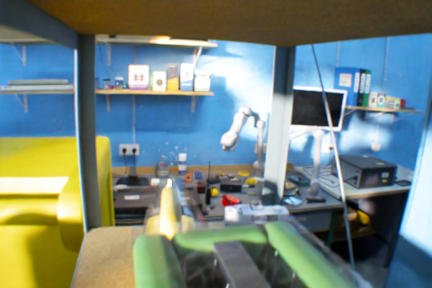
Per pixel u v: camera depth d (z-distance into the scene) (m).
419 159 0.293
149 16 0.319
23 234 0.793
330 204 1.920
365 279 2.299
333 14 0.248
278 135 0.614
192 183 2.196
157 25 0.384
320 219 1.958
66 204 0.675
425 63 2.818
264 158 2.587
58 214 0.663
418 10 0.192
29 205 0.675
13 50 1.897
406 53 2.723
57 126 2.107
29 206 0.673
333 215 1.974
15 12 0.210
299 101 2.074
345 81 2.384
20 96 1.985
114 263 0.456
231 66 2.326
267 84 2.434
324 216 1.961
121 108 2.198
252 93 2.421
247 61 2.348
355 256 2.651
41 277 0.840
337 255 2.675
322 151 2.722
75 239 0.687
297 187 2.214
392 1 0.182
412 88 2.843
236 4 0.248
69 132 2.140
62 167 0.858
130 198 1.708
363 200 2.845
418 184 0.294
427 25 0.231
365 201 2.815
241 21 0.330
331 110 2.121
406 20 0.227
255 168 2.336
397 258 0.317
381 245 2.561
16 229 0.784
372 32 0.306
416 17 0.212
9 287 0.822
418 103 2.912
